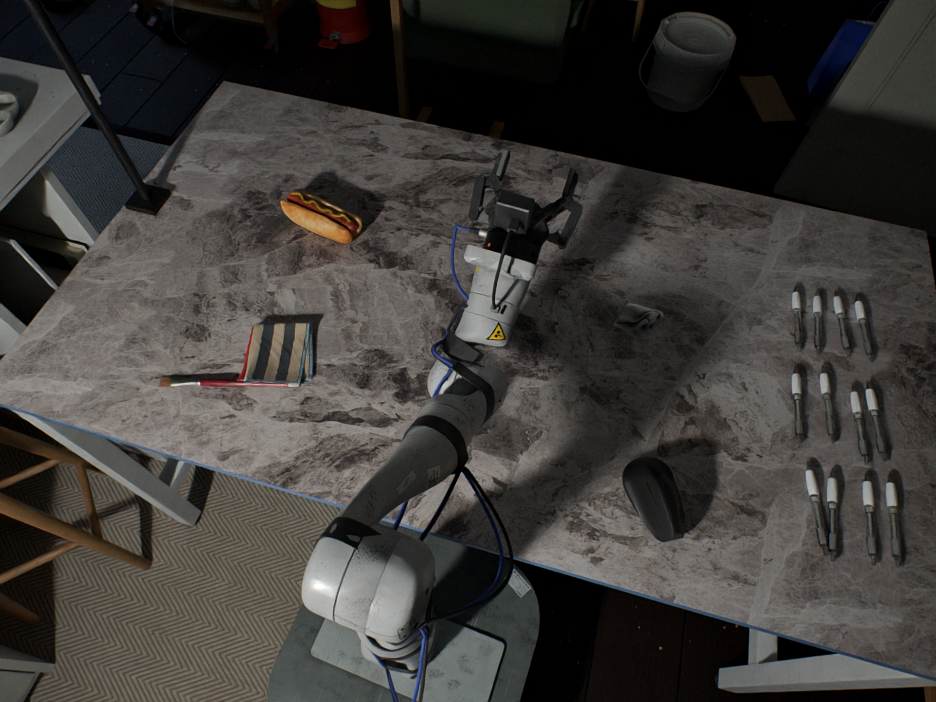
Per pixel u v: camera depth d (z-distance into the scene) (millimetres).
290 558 1516
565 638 1445
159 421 873
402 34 1969
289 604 1460
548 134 2383
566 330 976
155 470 1623
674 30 2369
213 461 844
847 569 794
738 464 866
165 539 1530
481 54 2200
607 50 2689
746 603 768
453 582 1216
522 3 1993
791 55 2717
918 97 1804
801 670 1062
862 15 2912
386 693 1111
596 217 1107
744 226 1107
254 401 894
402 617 492
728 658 1433
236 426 873
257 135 1194
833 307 1017
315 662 1133
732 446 880
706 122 2452
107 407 882
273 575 1494
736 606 766
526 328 976
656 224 1103
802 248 1084
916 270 1066
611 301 1009
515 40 2111
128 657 1390
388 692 1112
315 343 949
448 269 1034
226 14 2486
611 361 949
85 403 884
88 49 2583
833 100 1890
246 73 2527
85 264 1016
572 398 913
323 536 520
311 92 2474
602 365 944
